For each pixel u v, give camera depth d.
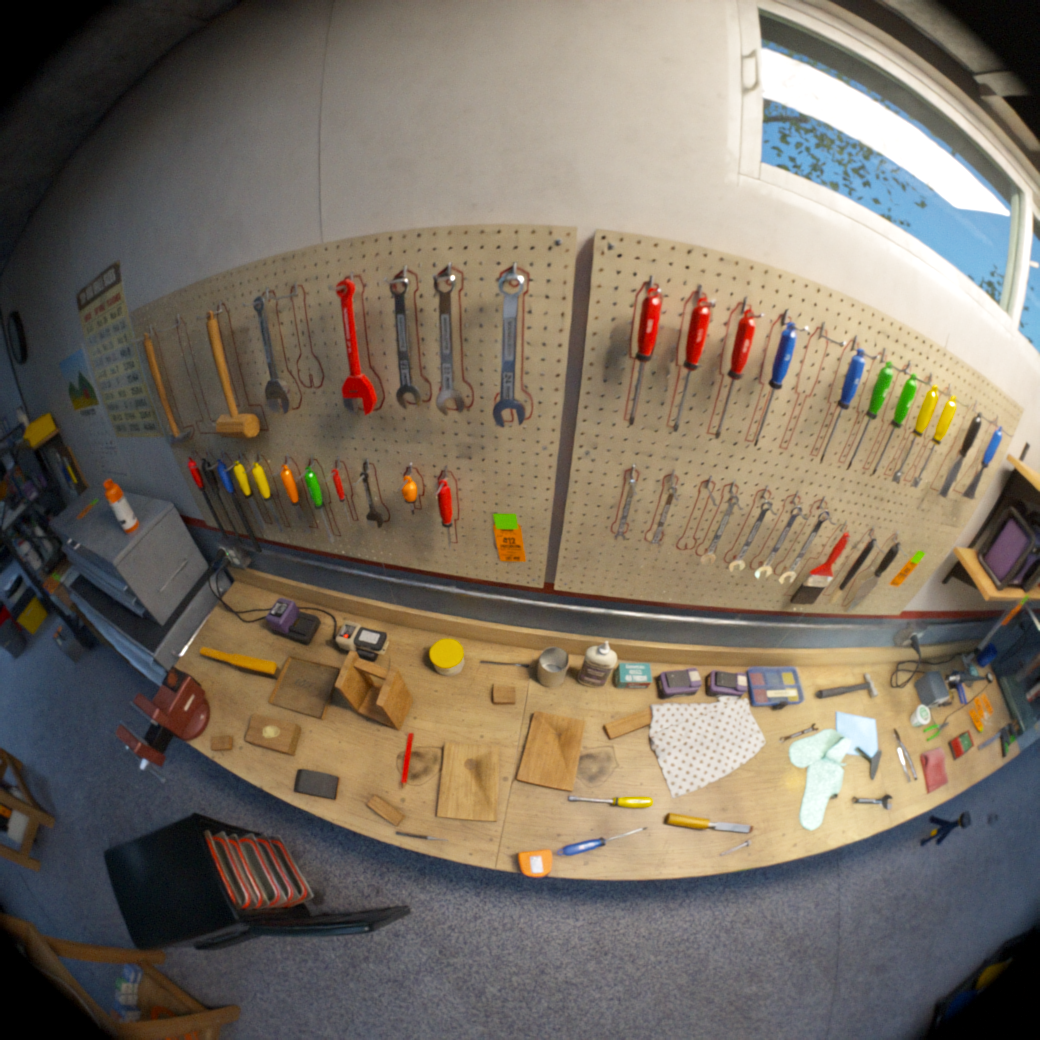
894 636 0.888
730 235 0.409
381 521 0.813
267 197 0.430
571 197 0.423
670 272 0.451
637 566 0.818
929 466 0.507
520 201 0.436
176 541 1.008
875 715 0.801
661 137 0.334
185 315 0.564
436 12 0.202
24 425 0.763
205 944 0.420
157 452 0.888
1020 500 0.432
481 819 0.687
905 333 0.382
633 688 0.994
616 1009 0.555
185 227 0.446
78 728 1.048
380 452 0.734
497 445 0.685
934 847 0.649
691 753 0.821
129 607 0.868
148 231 0.433
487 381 0.610
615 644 1.022
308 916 0.795
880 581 0.725
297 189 0.425
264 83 0.258
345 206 0.452
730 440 0.598
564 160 0.385
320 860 1.056
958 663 0.852
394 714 0.828
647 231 0.436
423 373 0.616
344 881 1.001
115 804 0.834
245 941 0.570
